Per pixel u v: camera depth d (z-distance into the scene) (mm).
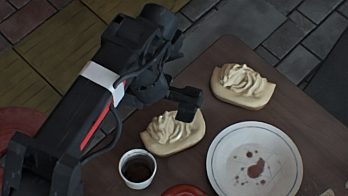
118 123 834
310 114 1256
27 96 2110
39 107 2092
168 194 1128
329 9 2313
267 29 2262
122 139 1220
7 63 2168
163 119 1181
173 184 1180
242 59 1313
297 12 2302
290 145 1203
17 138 743
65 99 792
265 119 1249
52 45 2208
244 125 1220
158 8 962
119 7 2295
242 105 1239
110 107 827
